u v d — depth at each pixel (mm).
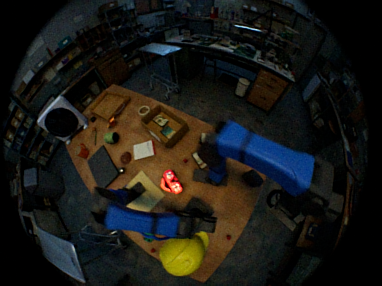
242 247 922
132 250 952
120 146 730
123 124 816
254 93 1601
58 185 1168
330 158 767
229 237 437
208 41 1500
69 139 780
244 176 563
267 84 1326
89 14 884
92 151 724
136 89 2245
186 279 761
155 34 2220
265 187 1239
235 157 206
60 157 1590
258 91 1523
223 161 317
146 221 217
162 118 791
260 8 1255
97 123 849
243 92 1843
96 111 912
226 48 1319
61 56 1027
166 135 727
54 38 631
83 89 1936
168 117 811
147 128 704
